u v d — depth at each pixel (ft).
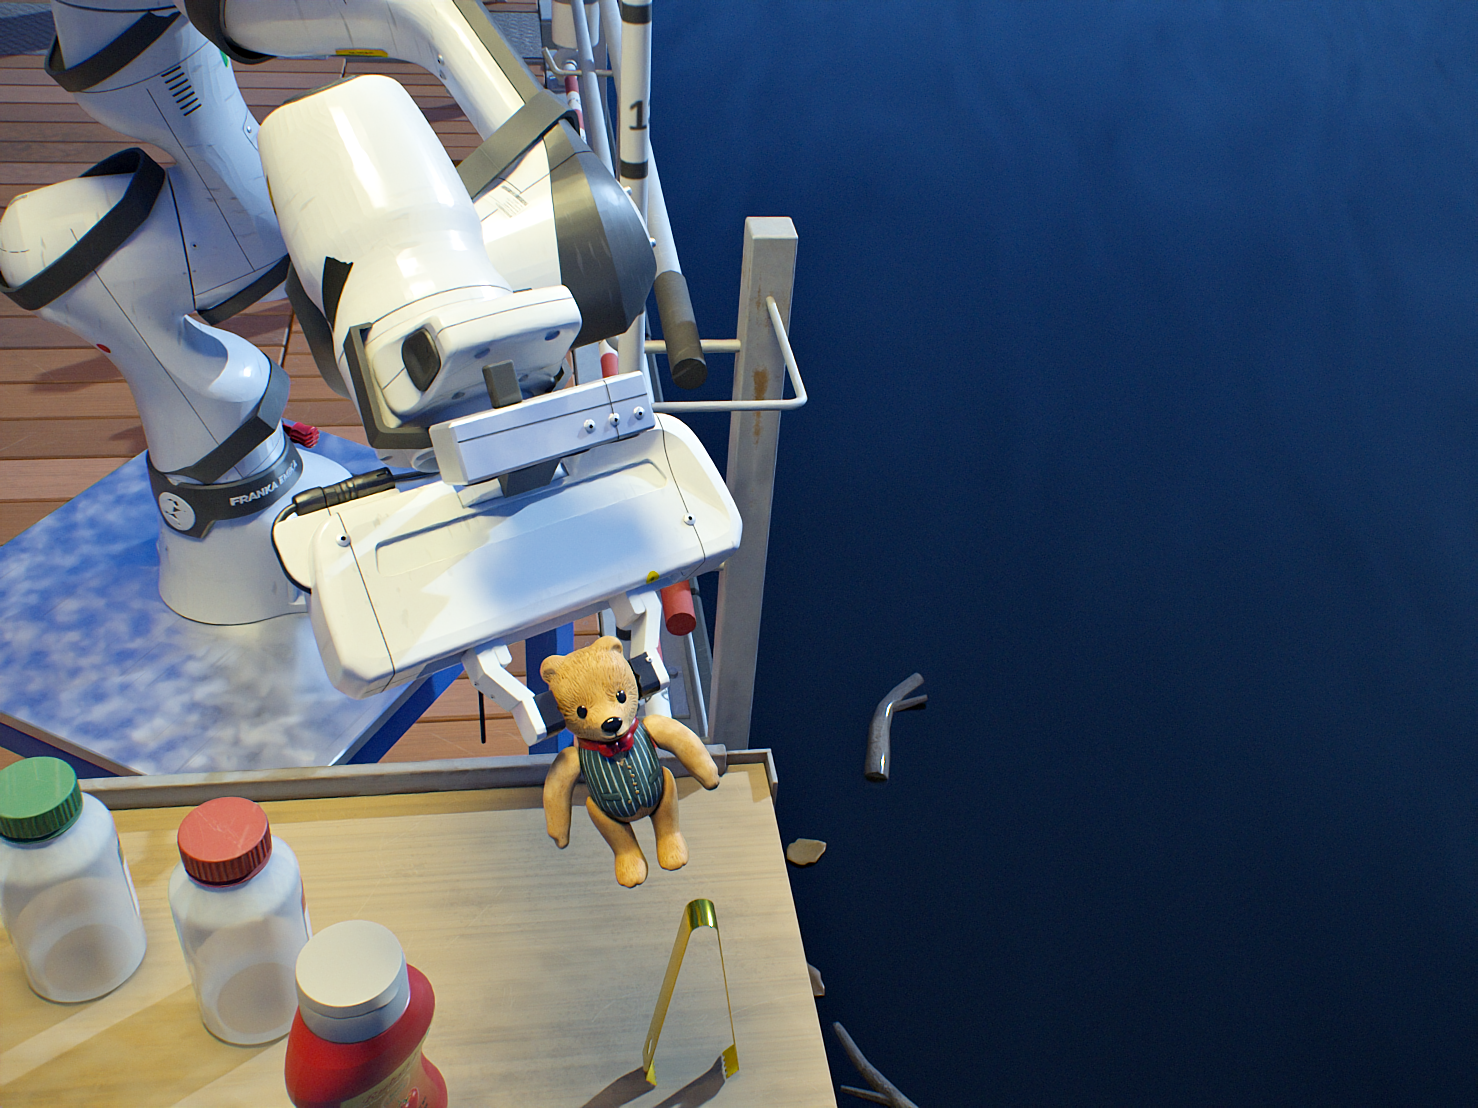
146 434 3.916
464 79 2.497
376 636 1.935
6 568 4.304
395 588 1.970
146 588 4.272
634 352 3.343
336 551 1.953
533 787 3.437
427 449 2.100
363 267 2.082
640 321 3.302
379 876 3.198
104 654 4.037
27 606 4.176
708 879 3.250
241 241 3.568
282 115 2.143
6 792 2.657
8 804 2.635
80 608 4.183
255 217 3.549
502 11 17.211
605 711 2.032
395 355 2.015
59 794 2.662
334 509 2.022
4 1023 2.852
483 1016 2.933
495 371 1.901
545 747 5.218
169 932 3.046
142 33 3.193
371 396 2.017
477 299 2.087
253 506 4.011
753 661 4.930
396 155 2.115
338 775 3.333
